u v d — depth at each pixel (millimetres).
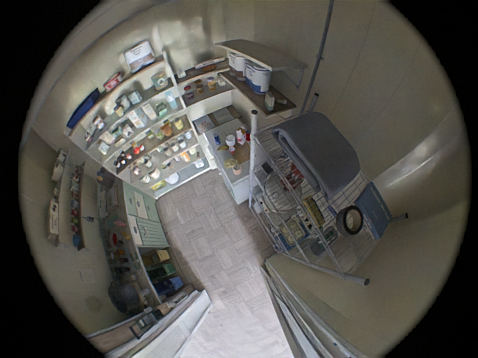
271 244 1910
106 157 1016
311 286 547
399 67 142
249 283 1672
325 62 424
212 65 1033
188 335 635
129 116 964
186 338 583
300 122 531
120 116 824
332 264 626
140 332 349
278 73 750
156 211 2108
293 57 560
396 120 274
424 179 211
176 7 424
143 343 252
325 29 278
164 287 1499
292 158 552
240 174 1345
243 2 433
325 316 269
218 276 1720
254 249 1889
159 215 2095
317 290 476
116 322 383
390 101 261
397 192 368
